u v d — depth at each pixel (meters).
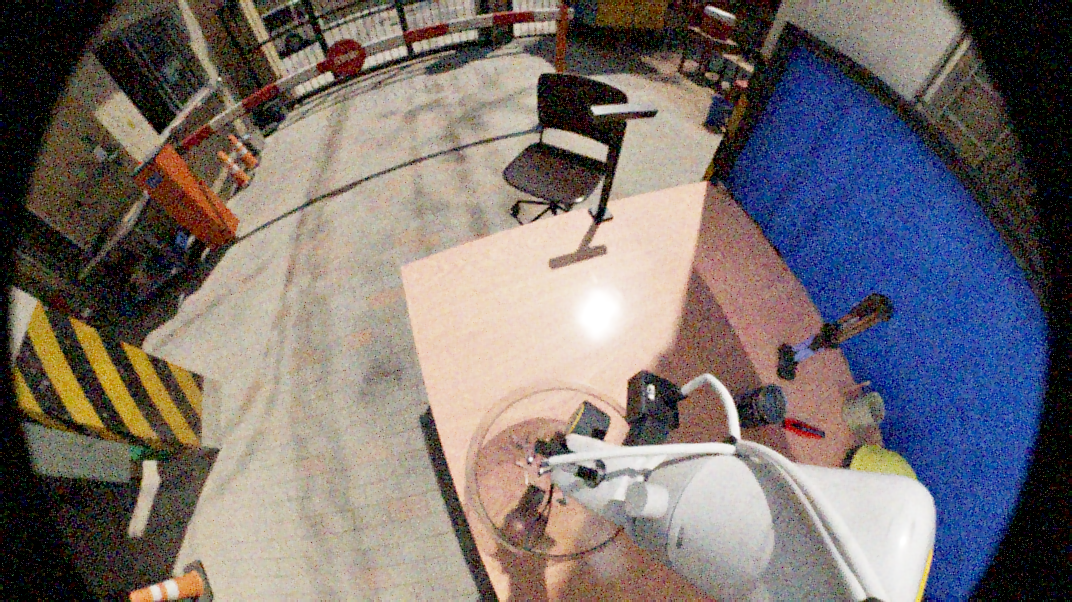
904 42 0.202
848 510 0.054
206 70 1.601
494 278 0.769
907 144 0.303
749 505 0.088
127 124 0.834
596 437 0.301
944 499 0.288
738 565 0.076
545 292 0.749
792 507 0.072
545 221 0.850
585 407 0.322
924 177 0.294
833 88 0.414
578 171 1.276
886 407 0.504
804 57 0.434
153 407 0.798
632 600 0.445
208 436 1.107
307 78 1.379
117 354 0.649
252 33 1.874
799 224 0.701
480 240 0.823
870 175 0.423
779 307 0.723
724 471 0.114
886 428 0.511
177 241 1.535
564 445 0.261
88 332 0.504
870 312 0.374
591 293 0.746
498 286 0.759
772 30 0.484
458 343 0.695
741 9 3.335
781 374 0.620
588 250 0.803
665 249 0.805
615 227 0.839
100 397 0.513
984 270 0.209
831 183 0.546
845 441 0.542
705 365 0.659
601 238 0.821
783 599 0.052
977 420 0.232
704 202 0.895
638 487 0.133
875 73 0.303
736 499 0.095
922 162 0.287
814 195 0.611
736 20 3.565
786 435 0.571
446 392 0.646
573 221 0.849
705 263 0.786
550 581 0.473
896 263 0.425
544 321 0.716
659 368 0.661
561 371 0.664
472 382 0.656
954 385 0.298
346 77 2.975
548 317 0.720
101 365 0.550
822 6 0.319
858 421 0.516
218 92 1.863
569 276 0.768
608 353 0.679
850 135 0.432
